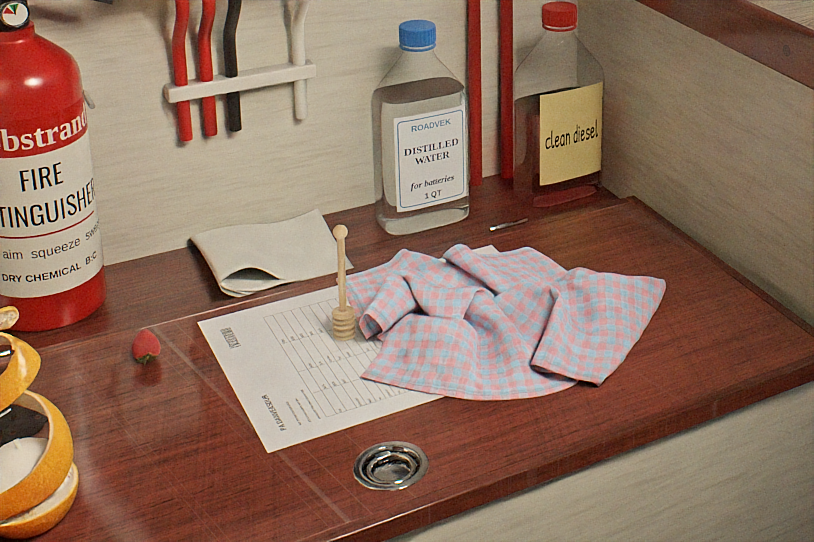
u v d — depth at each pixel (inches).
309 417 39.91
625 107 55.93
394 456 38.38
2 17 42.56
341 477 37.24
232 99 50.25
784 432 43.71
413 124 51.22
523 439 39.07
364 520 35.51
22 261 44.31
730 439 42.37
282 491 36.61
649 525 41.51
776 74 46.15
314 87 52.64
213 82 49.51
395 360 42.60
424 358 42.29
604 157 58.26
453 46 55.52
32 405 35.26
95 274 46.40
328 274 48.30
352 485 36.91
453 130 52.30
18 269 44.39
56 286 45.00
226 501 36.16
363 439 38.94
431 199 52.66
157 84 49.16
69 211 44.69
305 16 50.37
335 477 37.24
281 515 35.65
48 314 45.16
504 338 43.13
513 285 45.68
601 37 56.86
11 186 43.40
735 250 50.12
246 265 47.45
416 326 43.20
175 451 38.22
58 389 41.06
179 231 51.33
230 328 44.65
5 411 39.55
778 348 44.03
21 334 45.29
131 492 36.43
